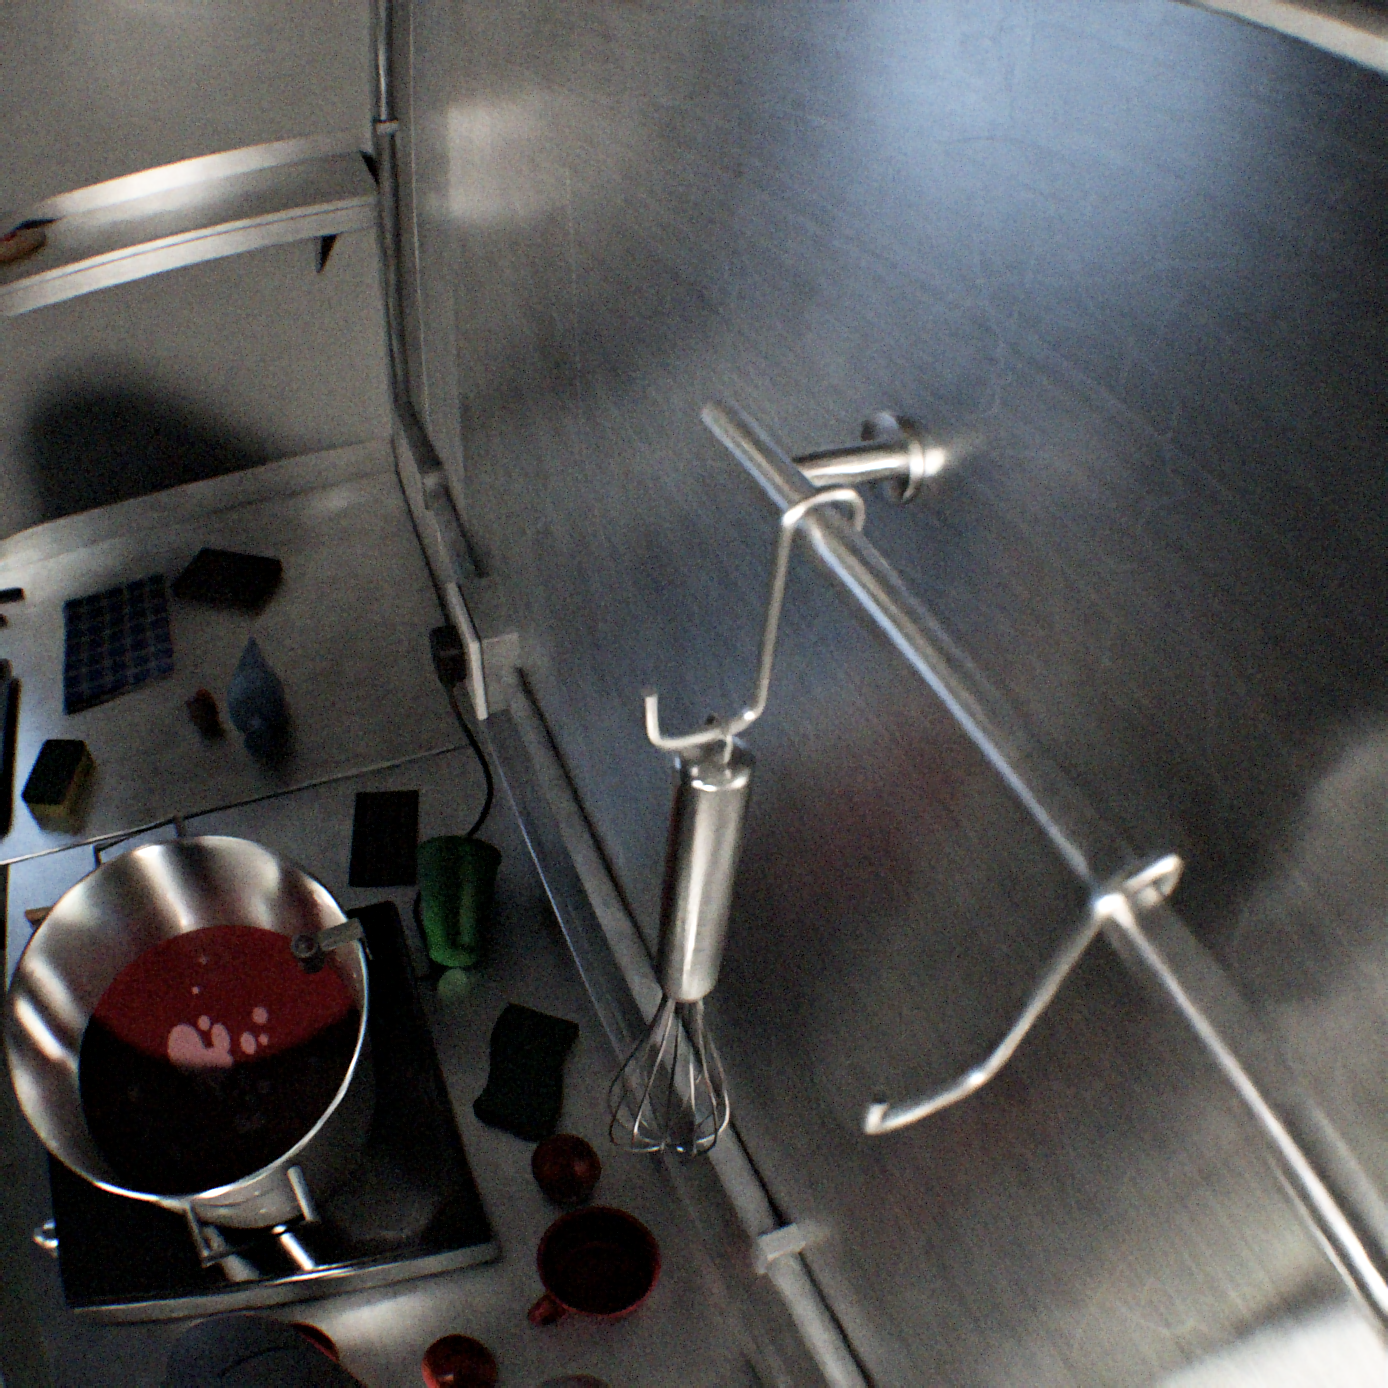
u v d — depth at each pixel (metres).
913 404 0.227
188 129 1.001
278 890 0.698
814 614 0.302
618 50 0.329
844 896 0.329
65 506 1.262
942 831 0.261
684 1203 0.681
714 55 0.264
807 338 0.264
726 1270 0.641
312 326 1.281
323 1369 0.282
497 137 0.518
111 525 1.308
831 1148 0.395
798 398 0.278
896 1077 0.321
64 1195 0.585
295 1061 0.653
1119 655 0.184
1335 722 0.136
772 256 0.269
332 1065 0.655
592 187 0.391
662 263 0.343
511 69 0.464
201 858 0.686
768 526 0.317
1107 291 0.160
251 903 0.715
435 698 1.133
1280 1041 0.156
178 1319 0.591
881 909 0.305
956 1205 0.296
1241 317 0.134
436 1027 0.834
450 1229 0.632
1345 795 0.136
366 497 1.427
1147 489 0.166
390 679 1.150
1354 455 0.121
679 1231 0.715
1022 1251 0.260
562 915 0.866
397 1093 0.709
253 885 0.703
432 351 0.920
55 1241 0.569
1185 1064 0.184
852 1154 0.374
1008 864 0.235
